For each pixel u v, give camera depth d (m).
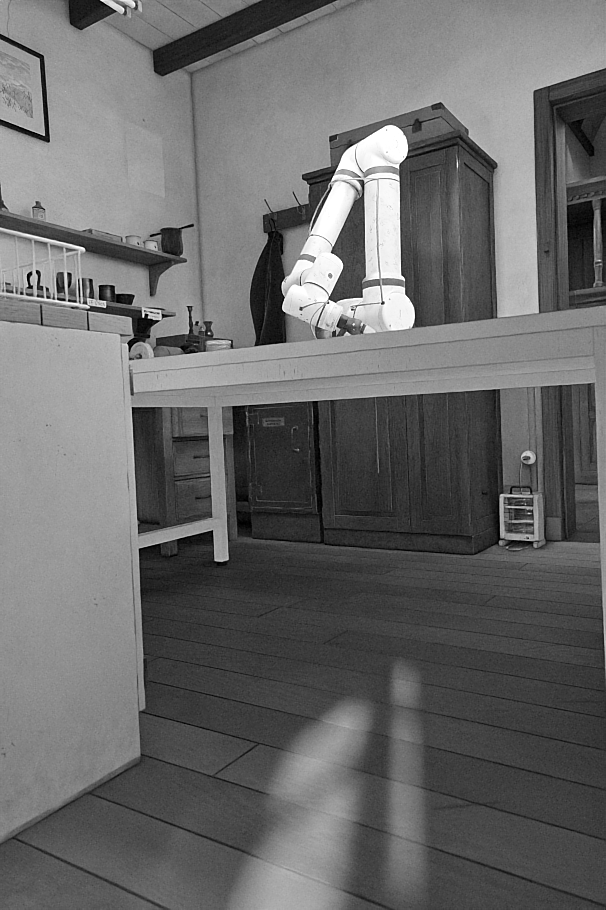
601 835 1.057
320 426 3.589
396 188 2.537
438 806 1.147
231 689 1.688
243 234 4.454
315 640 2.039
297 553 3.425
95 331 1.275
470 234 3.276
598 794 1.168
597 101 3.423
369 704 1.564
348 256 3.456
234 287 4.514
